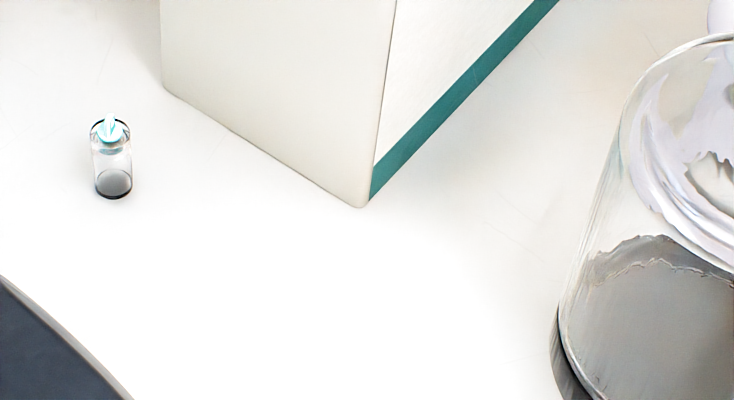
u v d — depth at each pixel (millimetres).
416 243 417
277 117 416
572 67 464
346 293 404
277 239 414
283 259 410
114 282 400
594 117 451
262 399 382
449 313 403
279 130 419
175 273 404
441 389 388
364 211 422
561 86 458
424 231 420
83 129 432
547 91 456
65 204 415
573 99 455
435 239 418
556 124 448
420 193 428
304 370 388
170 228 413
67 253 405
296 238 414
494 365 394
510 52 463
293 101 406
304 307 400
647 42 473
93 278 401
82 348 355
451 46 410
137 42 455
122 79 445
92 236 409
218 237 412
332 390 385
